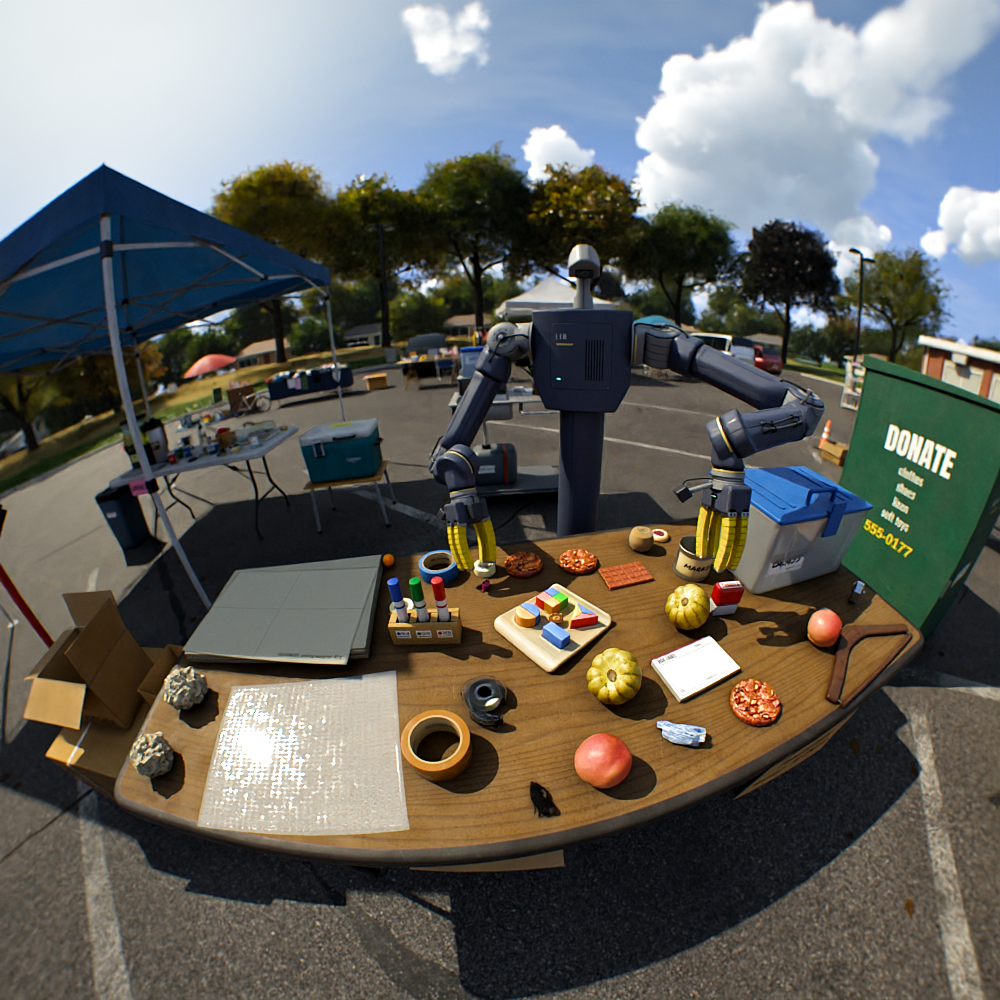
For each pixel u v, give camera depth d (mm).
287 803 350
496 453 2653
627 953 432
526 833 348
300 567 844
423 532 2491
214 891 446
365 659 627
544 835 344
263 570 827
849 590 685
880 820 511
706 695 519
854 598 627
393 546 2333
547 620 706
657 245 23844
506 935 515
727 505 544
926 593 813
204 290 2581
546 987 368
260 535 2406
